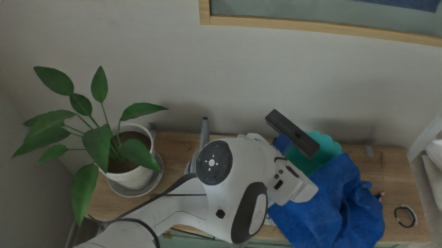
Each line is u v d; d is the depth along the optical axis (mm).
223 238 435
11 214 996
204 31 665
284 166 495
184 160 910
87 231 1431
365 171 865
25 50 761
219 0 581
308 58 694
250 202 419
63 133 578
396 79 705
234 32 659
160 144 951
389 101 775
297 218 769
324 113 852
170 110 923
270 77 761
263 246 888
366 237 723
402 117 822
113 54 750
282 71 739
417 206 777
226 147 411
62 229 1365
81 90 887
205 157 421
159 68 778
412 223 740
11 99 969
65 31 696
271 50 689
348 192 771
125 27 675
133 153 592
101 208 805
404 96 750
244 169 412
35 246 1141
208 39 683
